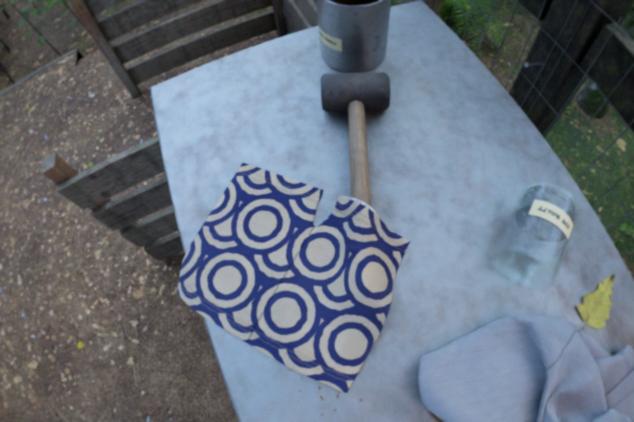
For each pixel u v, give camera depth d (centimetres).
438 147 48.9
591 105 148.4
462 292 41.1
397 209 45.7
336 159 49.0
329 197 46.8
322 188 47.4
